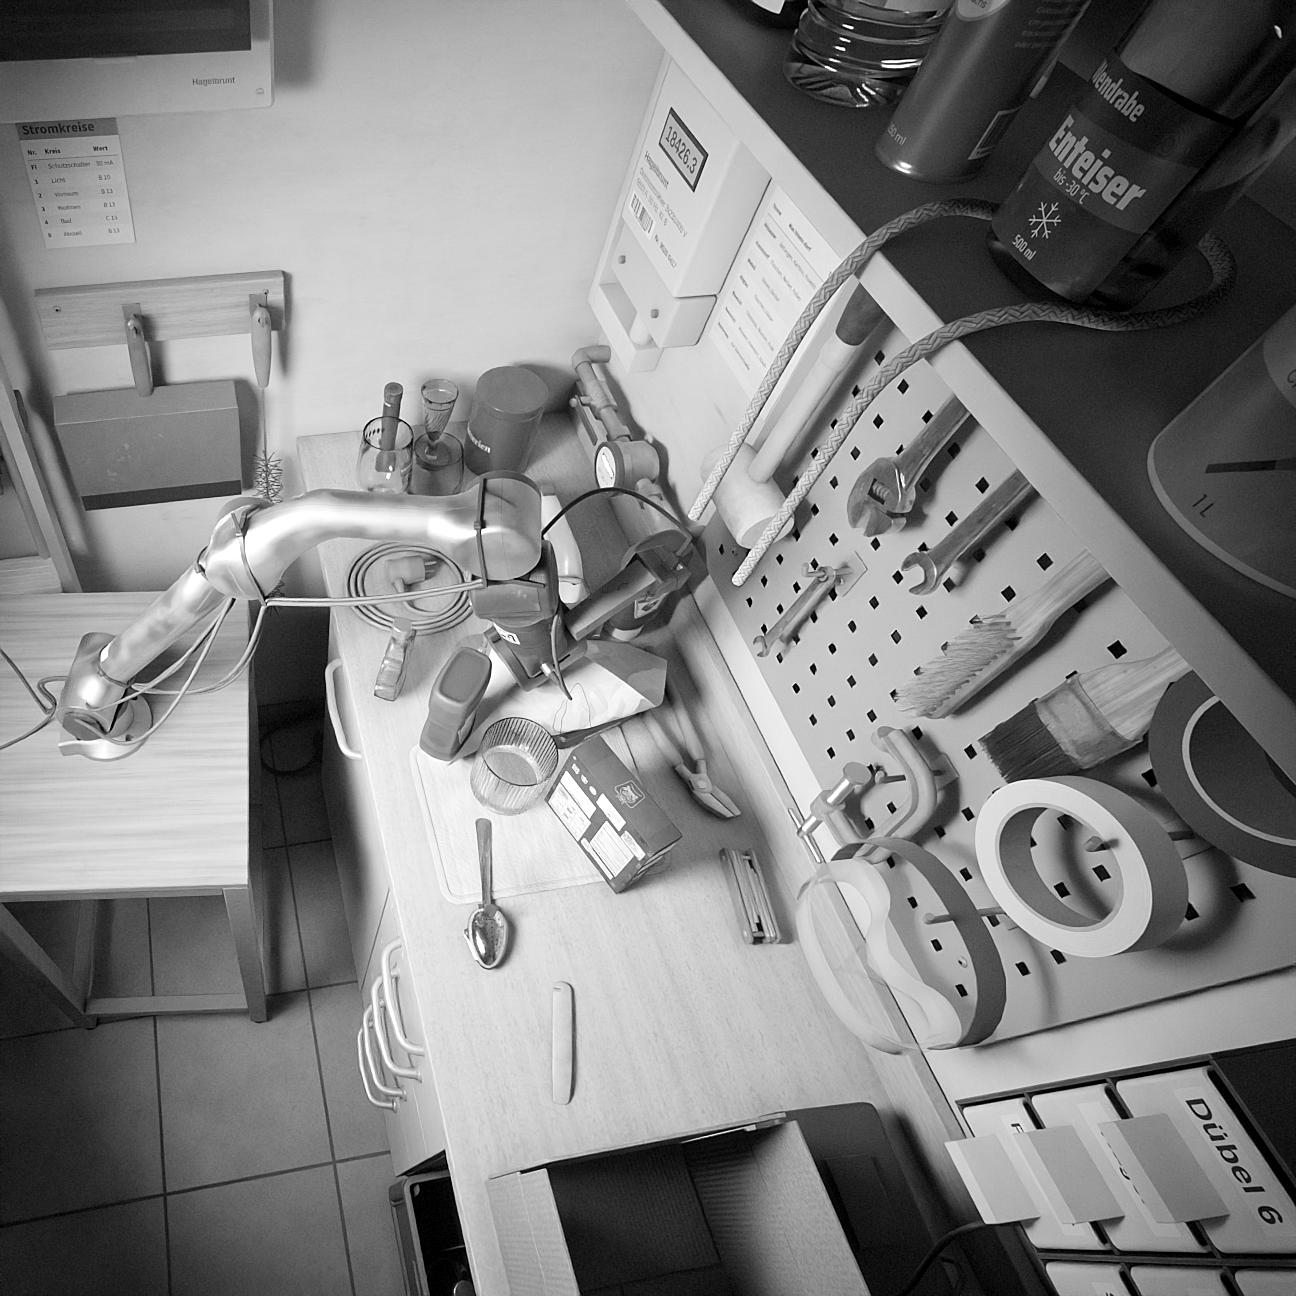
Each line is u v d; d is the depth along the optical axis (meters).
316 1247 1.510
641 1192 0.812
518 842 1.007
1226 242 0.475
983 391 0.415
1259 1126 0.426
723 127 0.874
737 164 0.877
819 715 0.897
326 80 0.959
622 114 1.043
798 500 0.517
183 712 1.156
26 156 0.971
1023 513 0.648
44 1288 1.471
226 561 0.768
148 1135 1.599
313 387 1.304
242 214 1.067
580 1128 0.848
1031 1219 0.557
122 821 1.069
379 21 0.920
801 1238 0.658
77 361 1.200
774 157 0.537
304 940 1.802
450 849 1.000
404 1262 1.482
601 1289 0.774
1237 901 0.544
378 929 1.352
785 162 0.528
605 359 1.288
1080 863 0.639
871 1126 0.809
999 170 0.515
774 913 0.970
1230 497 0.340
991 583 0.681
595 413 1.223
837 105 0.556
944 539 0.674
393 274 1.169
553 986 0.921
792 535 0.905
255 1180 1.563
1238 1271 0.444
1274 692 0.318
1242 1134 0.432
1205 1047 0.592
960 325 0.420
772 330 0.924
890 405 0.758
